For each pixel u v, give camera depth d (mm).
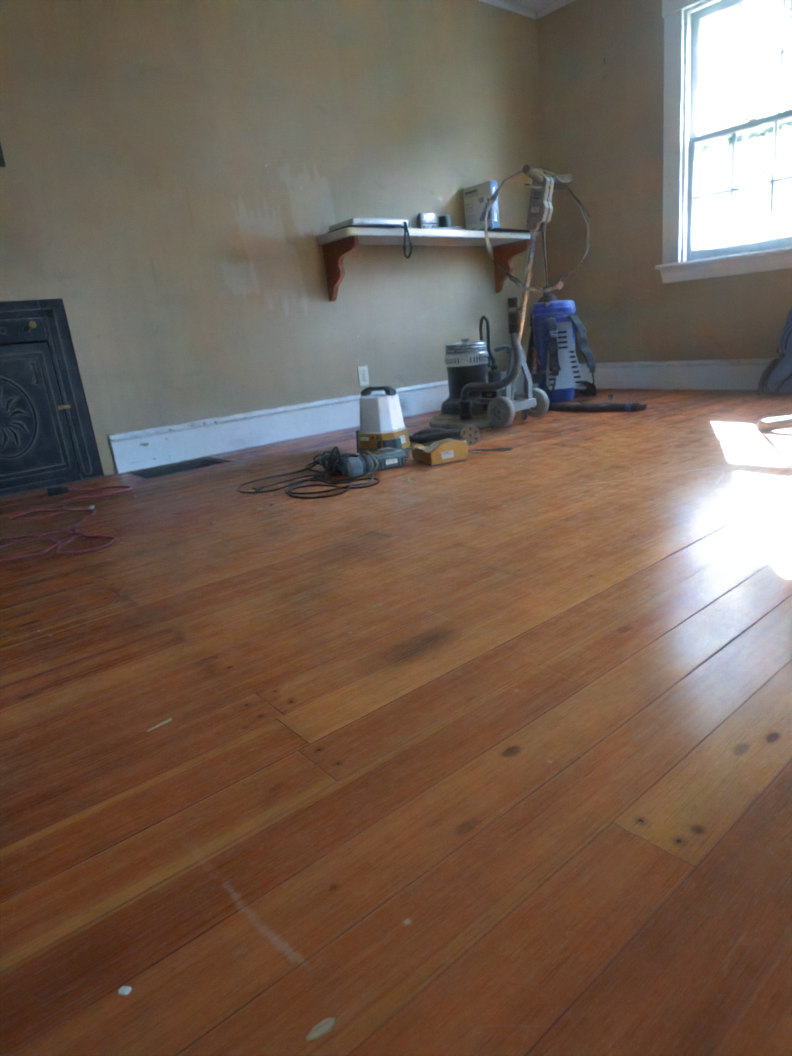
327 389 3777
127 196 2927
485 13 4023
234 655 1134
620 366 4525
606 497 1890
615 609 1168
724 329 3947
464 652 1067
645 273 4226
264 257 3393
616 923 561
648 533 1550
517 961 536
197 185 3113
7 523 2301
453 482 2256
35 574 1690
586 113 4226
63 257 2809
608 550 1464
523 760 788
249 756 847
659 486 1953
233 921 601
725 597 1171
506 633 1118
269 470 2804
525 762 784
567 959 533
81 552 1833
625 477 2099
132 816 754
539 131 4497
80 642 1246
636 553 1429
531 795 727
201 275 3202
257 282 3393
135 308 3035
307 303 3598
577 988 509
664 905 574
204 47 3019
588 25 4055
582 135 4289
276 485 2487
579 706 887
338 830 703
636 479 2060
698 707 856
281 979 540
